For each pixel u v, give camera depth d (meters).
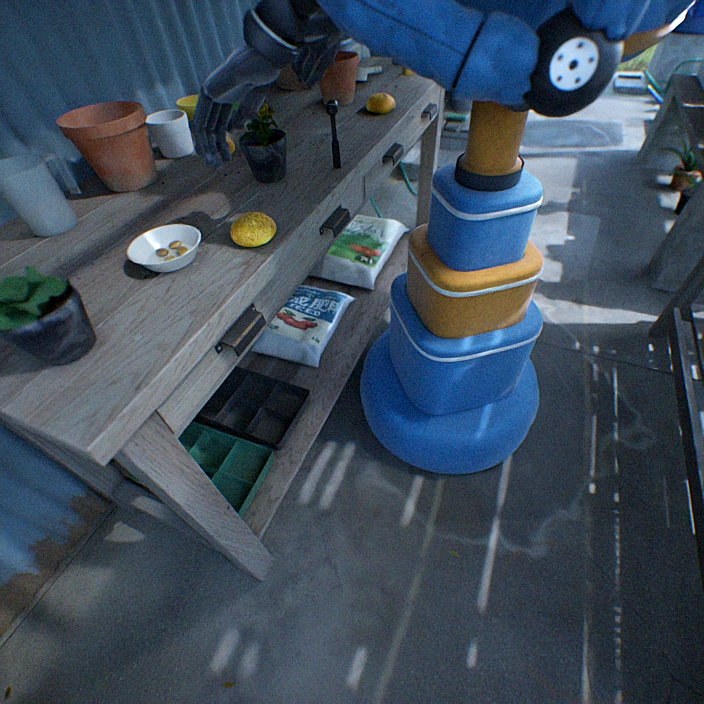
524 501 1.102
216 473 0.986
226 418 1.148
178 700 0.860
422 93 1.099
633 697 0.819
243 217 0.610
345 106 1.062
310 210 0.685
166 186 0.787
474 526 1.066
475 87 0.405
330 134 0.927
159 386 0.453
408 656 0.887
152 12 0.886
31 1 0.692
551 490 1.119
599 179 2.350
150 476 0.520
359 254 1.536
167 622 0.960
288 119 1.018
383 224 1.653
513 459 1.189
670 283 1.627
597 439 1.216
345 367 1.255
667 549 1.000
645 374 1.371
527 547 1.023
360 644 0.907
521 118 0.664
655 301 1.614
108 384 0.442
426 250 0.888
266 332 1.280
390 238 1.611
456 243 0.791
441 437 1.067
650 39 0.494
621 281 1.712
